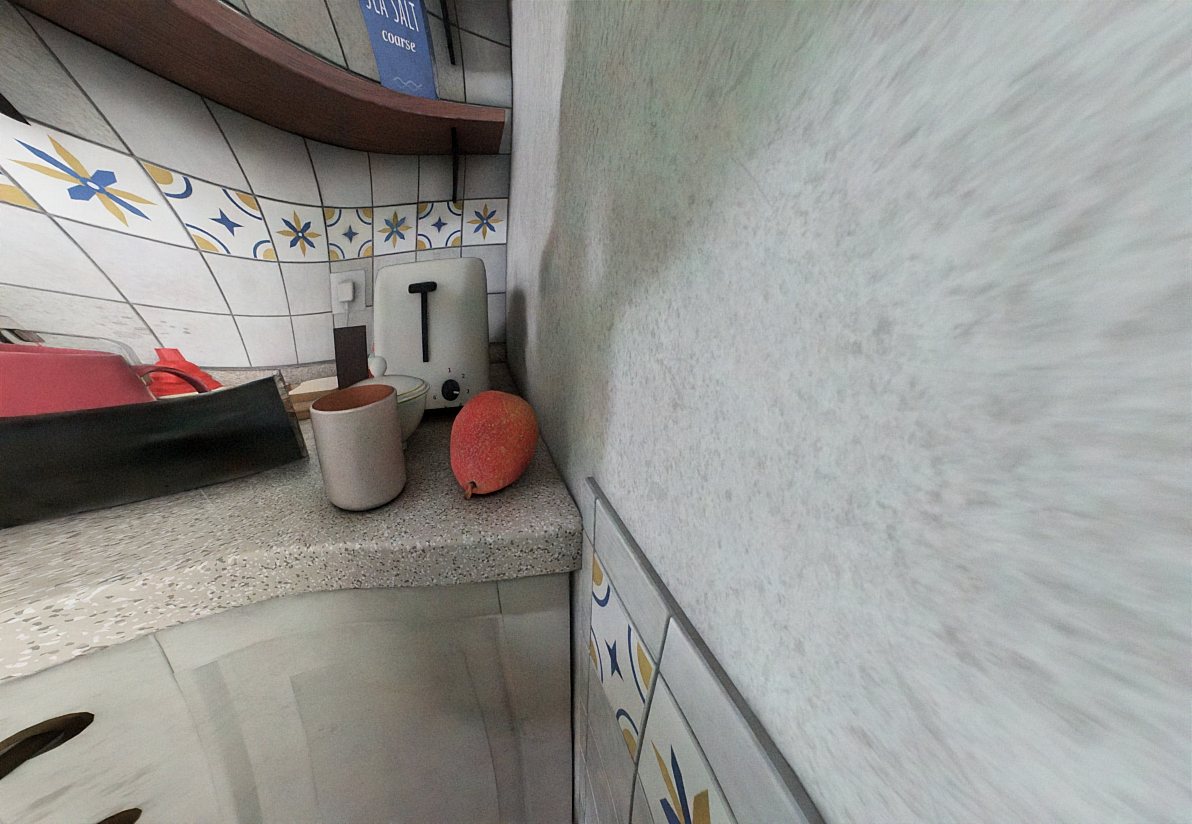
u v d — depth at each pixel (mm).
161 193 571
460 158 662
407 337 428
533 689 376
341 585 234
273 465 306
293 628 274
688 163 117
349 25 566
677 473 151
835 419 75
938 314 53
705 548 133
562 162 286
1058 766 52
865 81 62
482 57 615
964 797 60
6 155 549
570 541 277
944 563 54
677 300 140
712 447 126
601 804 288
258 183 583
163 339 616
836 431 74
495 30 611
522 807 468
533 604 335
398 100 478
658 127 132
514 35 562
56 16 517
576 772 458
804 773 85
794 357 86
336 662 297
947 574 54
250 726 299
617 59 163
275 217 599
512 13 561
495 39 614
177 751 279
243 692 287
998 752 55
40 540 240
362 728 330
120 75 543
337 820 355
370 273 683
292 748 314
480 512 285
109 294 592
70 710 250
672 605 152
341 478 250
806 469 85
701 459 133
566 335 308
